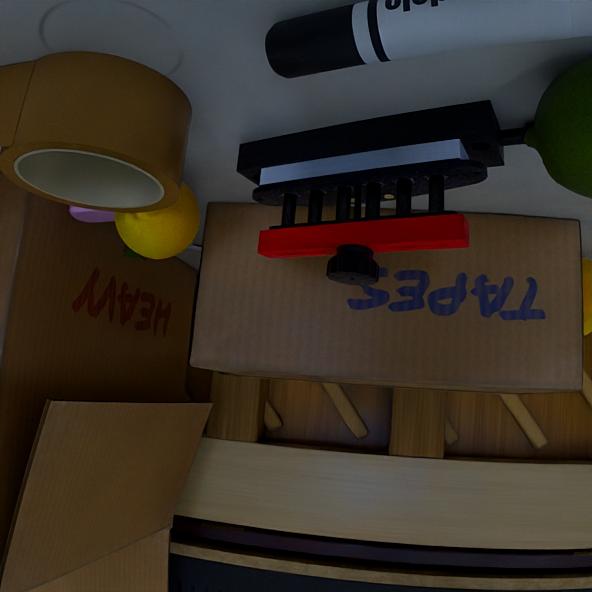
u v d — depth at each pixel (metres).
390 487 0.661
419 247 0.266
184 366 0.653
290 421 0.756
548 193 0.347
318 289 0.399
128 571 0.624
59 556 0.385
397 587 0.613
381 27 0.176
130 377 0.520
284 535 0.670
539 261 0.382
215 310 0.405
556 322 0.372
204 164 0.354
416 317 0.385
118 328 0.494
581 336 0.368
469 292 0.384
